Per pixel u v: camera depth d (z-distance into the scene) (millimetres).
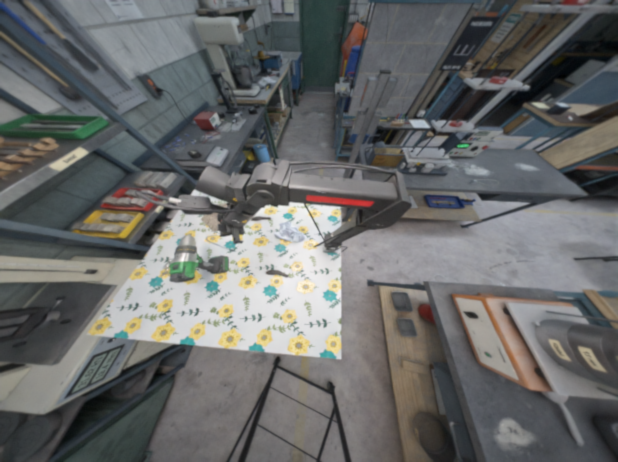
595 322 588
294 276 579
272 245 651
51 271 522
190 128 1265
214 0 1273
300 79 3336
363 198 213
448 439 756
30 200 625
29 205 623
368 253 1521
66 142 520
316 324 495
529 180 1040
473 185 1013
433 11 1086
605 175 1738
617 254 1516
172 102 1164
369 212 280
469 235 1635
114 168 870
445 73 1507
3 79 548
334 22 2901
